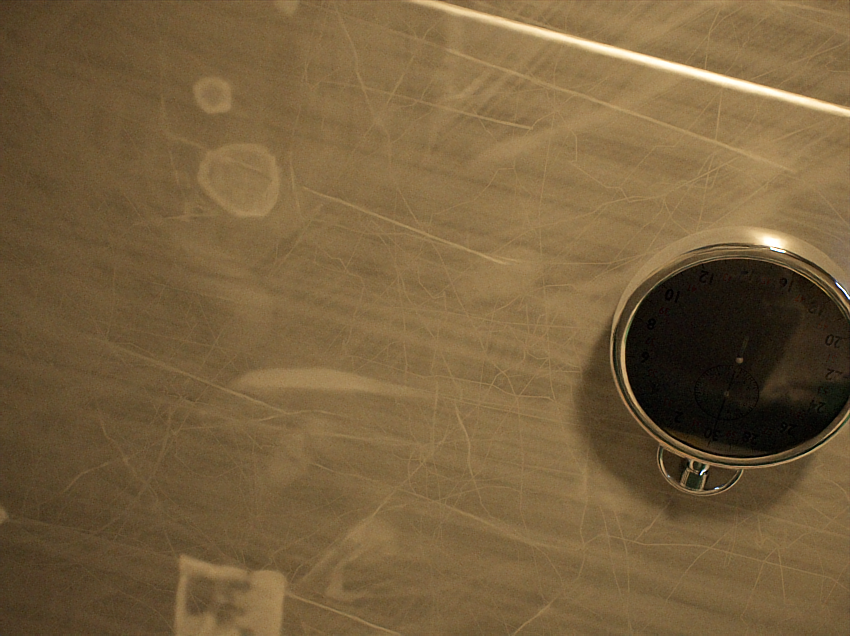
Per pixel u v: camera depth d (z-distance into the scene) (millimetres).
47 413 375
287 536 379
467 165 345
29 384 373
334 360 363
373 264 354
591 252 348
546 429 363
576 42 333
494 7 394
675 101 335
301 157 348
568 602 377
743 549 368
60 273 363
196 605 388
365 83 341
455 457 368
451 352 359
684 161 339
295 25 338
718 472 362
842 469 359
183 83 345
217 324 363
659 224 344
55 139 353
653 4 390
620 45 394
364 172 348
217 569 384
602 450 363
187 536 382
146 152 351
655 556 371
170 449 375
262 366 365
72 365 371
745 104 334
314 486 374
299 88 343
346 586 382
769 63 391
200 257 358
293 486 375
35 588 392
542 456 365
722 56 392
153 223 357
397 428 367
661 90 335
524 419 363
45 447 378
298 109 344
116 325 366
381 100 342
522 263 351
